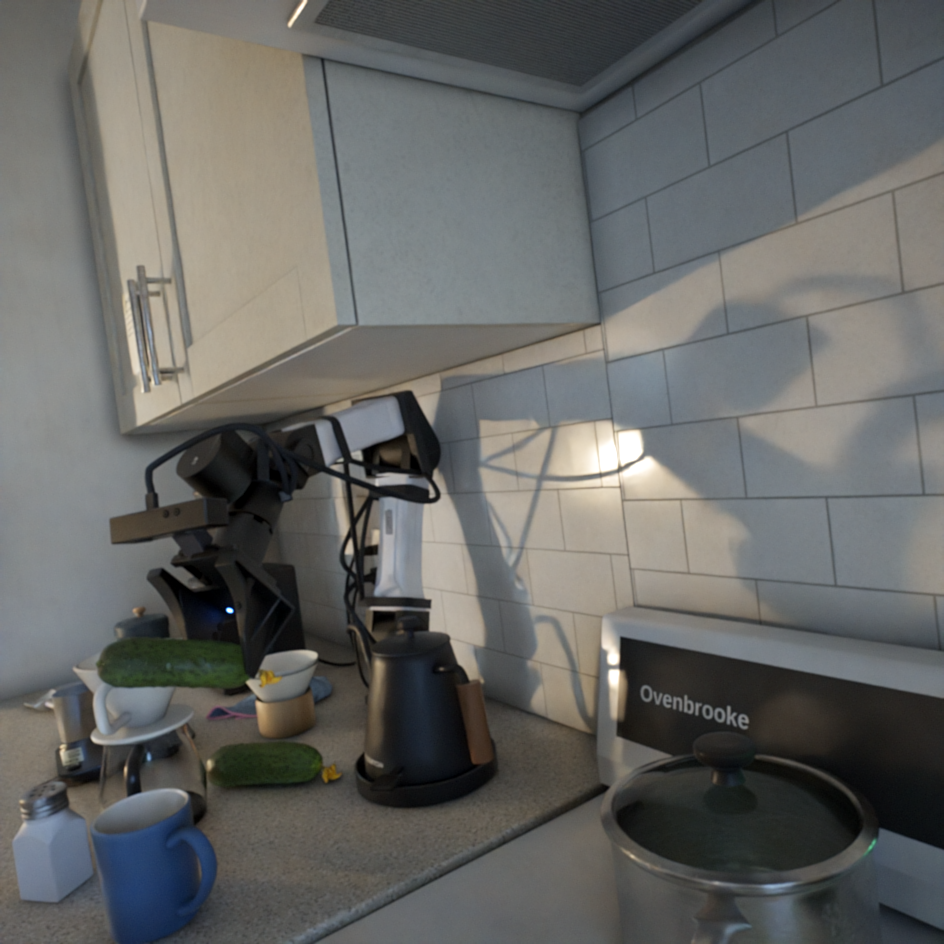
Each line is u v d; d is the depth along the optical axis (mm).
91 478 1517
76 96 1451
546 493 908
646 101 711
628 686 731
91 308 1529
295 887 651
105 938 612
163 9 531
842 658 559
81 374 1514
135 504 1562
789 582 651
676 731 678
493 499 1002
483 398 991
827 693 565
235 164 798
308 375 931
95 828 613
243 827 774
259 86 717
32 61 1486
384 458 1055
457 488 1072
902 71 526
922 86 517
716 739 509
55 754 1008
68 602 1484
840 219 575
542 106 763
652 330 741
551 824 715
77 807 878
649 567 784
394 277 656
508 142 736
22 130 1471
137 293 1088
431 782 780
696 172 676
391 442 1051
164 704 791
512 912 589
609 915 570
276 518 804
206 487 746
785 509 645
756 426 658
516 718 982
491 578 1029
